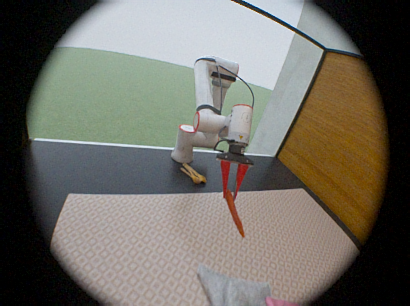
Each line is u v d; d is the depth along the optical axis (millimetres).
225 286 470
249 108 564
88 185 681
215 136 1011
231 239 638
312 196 1056
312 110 1151
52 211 521
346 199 886
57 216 514
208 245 593
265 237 682
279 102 1726
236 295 416
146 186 775
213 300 415
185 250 555
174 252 538
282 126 1667
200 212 720
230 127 575
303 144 1216
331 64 1000
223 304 411
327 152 1031
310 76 1361
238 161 559
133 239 538
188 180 891
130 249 505
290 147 1332
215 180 952
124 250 497
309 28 1342
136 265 468
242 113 558
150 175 849
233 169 1107
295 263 595
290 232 736
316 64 1299
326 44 1190
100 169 787
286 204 915
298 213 869
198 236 616
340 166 941
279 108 1722
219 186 913
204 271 498
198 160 1095
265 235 692
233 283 448
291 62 1575
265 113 1936
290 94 1583
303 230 764
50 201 551
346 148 912
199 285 464
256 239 664
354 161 861
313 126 1141
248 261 570
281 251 635
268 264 573
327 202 1000
